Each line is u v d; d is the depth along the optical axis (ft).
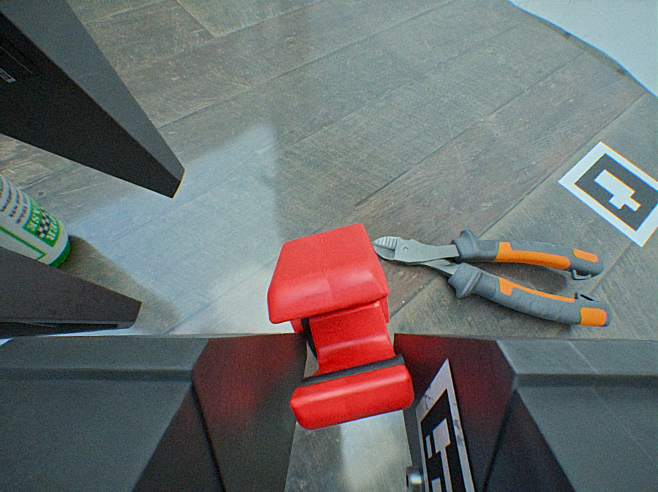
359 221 0.969
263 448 0.208
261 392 0.204
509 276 0.942
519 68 1.388
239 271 0.862
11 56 0.204
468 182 1.081
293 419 0.319
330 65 1.266
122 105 0.255
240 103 1.127
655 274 0.999
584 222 1.059
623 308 0.936
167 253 0.863
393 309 0.862
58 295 0.202
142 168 0.299
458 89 1.284
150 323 0.782
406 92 1.244
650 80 1.401
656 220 1.095
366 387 0.220
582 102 1.332
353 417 0.223
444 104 1.237
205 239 0.892
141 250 0.859
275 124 1.102
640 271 0.998
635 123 1.309
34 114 0.248
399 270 0.913
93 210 0.894
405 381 0.218
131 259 0.845
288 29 1.336
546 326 0.886
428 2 1.540
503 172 1.117
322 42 1.323
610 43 1.479
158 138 0.290
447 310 0.876
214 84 1.154
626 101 1.366
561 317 0.823
